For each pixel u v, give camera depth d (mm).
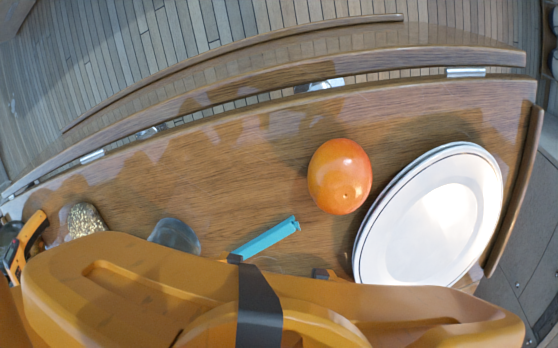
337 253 299
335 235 284
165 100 248
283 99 226
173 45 837
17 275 220
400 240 262
